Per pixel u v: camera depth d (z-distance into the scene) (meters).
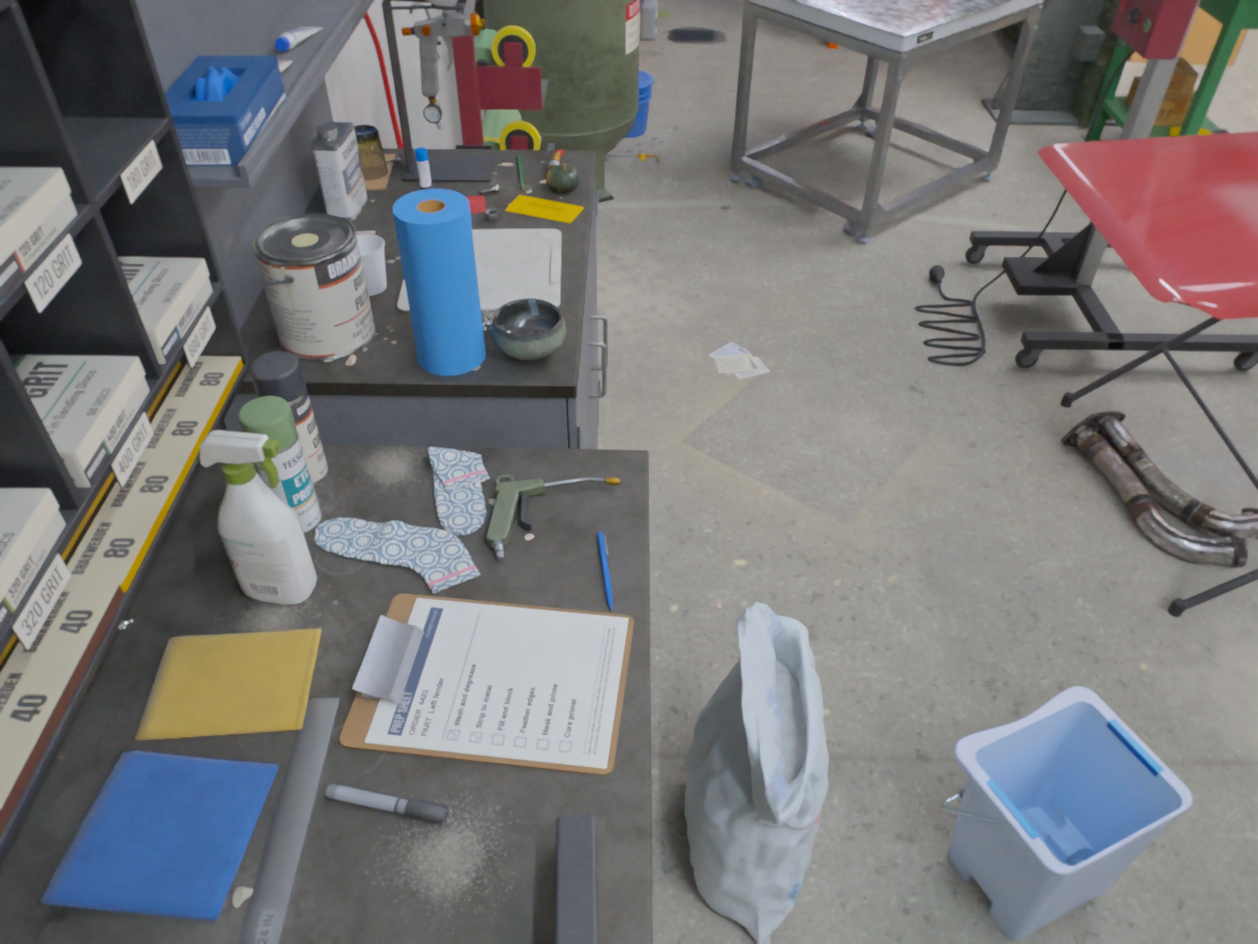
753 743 1.587
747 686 1.650
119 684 1.163
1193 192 2.186
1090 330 3.354
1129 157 2.349
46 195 0.900
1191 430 2.955
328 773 1.079
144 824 1.026
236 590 1.274
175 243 1.239
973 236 3.593
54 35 1.067
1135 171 2.288
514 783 1.072
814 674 1.756
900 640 2.348
